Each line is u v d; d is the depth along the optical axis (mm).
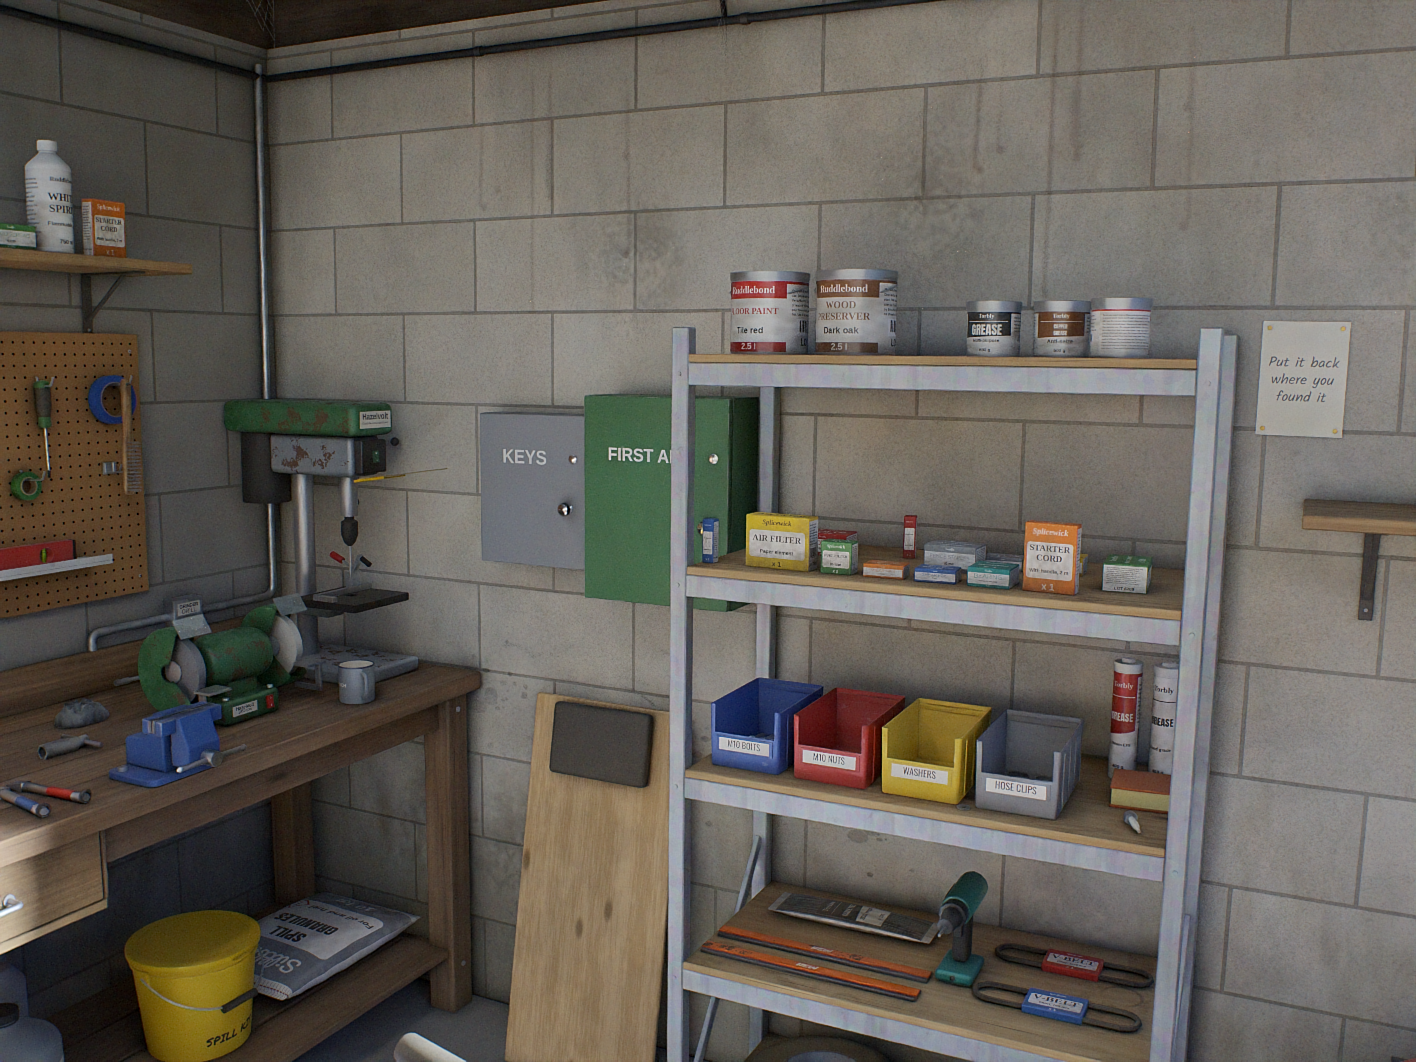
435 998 3242
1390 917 2310
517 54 2932
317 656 3156
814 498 2730
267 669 2844
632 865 2878
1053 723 2368
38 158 2526
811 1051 2714
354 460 2999
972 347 2201
